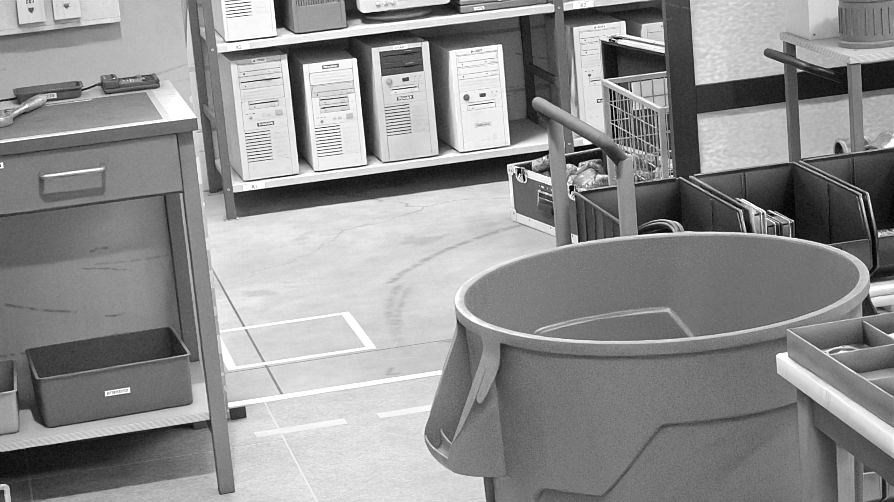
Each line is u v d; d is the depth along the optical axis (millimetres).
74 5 5053
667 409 3088
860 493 3399
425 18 7600
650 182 4121
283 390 5623
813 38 5258
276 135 7549
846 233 3963
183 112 4762
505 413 3232
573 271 3624
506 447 3252
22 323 5273
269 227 7405
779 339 3096
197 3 7889
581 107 7774
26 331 5280
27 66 5143
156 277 5323
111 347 5184
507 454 3254
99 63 5180
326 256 6947
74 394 4921
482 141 7718
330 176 7601
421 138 7667
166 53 5210
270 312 6361
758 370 3093
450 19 7575
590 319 3637
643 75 6293
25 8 5029
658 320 3652
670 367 3071
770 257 3567
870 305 3388
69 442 5353
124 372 4941
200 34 7863
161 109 4821
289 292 6559
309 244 7121
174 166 4712
